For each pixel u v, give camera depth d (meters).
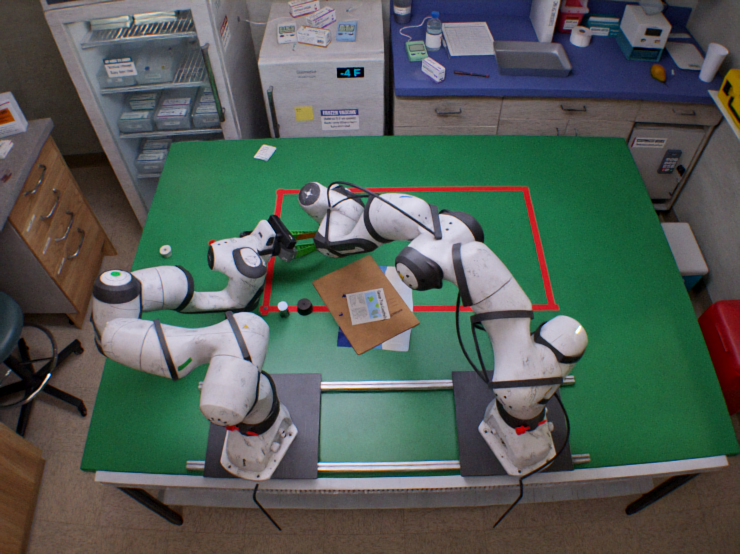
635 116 2.311
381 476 1.385
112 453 1.411
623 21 2.293
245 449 1.319
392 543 1.997
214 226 1.882
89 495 2.083
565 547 1.969
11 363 2.096
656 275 1.746
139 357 1.114
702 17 2.400
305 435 1.423
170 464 1.398
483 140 2.131
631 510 1.983
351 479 1.383
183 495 1.882
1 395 2.245
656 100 2.190
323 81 2.189
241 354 1.135
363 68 2.142
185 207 1.937
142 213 2.658
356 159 2.070
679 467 1.375
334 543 1.998
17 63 2.607
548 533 2.004
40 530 1.986
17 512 1.817
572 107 2.278
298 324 1.652
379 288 1.720
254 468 1.339
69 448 2.199
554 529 2.012
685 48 2.355
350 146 2.113
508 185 1.985
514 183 1.991
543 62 2.270
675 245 2.484
